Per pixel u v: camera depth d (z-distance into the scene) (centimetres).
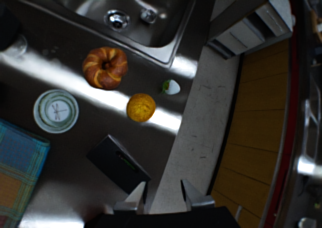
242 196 112.1
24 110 23.6
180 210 141.7
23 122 23.5
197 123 152.4
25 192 21.7
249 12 95.8
